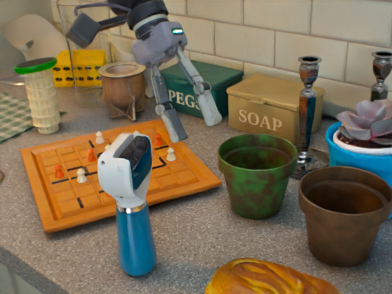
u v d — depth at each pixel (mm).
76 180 802
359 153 666
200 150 913
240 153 759
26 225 732
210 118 523
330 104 990
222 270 564
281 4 976
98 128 1014
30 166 849
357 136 669
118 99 1008
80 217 712
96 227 720
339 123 744
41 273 640
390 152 657
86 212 722
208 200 769
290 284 546
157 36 528
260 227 704
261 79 992
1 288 883
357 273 614
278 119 906
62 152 889
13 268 696
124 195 557
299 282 540
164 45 526
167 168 829
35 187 789
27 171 835
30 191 814
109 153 543
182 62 530
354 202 666
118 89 997
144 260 611
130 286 611
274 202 706
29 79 944
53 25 1478
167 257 656
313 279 546
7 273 836
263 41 1035
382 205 621
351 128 658
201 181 783
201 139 951
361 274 612
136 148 559
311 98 779
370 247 618
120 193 555
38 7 1425
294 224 706
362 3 875
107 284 616
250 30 1045
